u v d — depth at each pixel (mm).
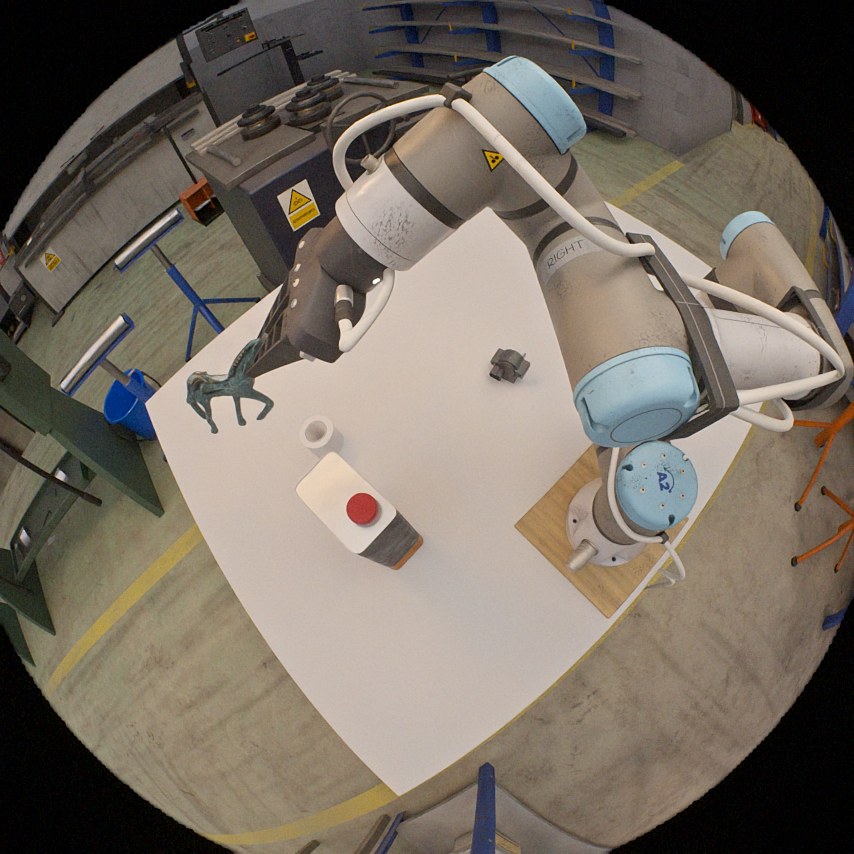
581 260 185
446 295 762
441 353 706
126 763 946
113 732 1036
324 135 918
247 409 722
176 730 1069
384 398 685
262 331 298
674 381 148
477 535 568
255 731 1068
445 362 697
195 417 737
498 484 594
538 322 705
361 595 555
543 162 170
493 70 141
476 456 618
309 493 428
